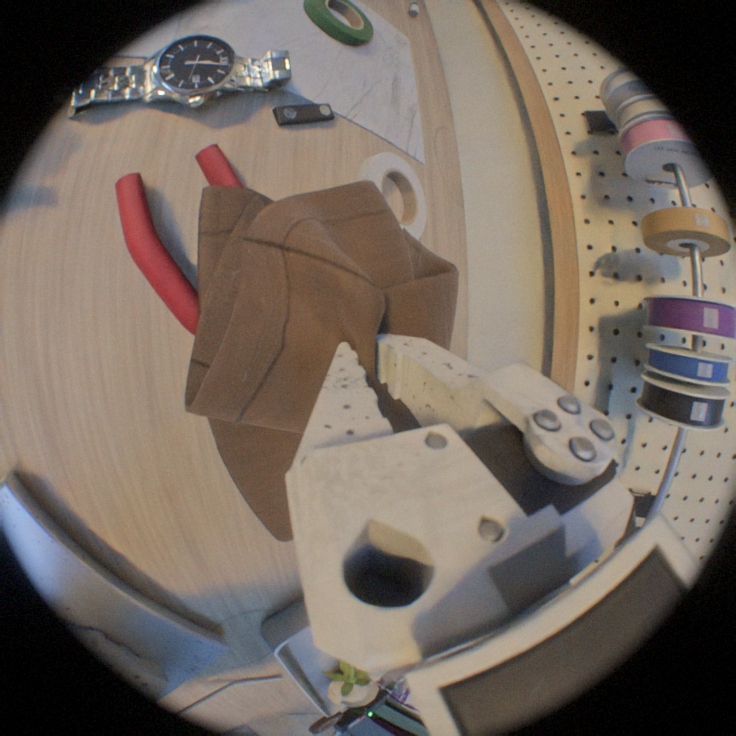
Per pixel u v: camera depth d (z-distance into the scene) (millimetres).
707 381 86
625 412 198
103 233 76
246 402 105
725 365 78
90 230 71
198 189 103
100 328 83
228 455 127
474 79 242
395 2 168
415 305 141
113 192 74
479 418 68
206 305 100
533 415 54
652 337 173
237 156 113
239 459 131
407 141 206
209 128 97
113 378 89
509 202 268
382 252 135
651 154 90
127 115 65
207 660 98
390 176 193
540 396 58
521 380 64
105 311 84
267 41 96
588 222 214
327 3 98
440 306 153
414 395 99
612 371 206
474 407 69
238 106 104
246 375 99
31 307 57
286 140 130
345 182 167
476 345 326
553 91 170
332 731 251
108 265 81
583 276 213
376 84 170
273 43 99
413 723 417
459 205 288
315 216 116
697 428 89
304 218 105
